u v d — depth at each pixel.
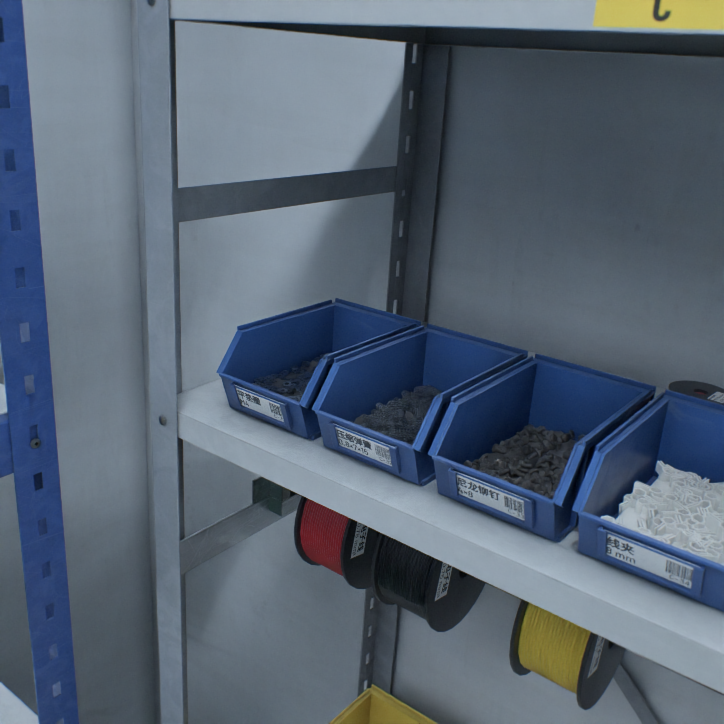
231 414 0.720
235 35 1.113
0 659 1.354
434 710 1.190
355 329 0.803
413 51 0.948
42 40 1.136
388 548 0.767
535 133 0.880
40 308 0.723
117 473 1.452
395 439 0.604
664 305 0.838
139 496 1.509
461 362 0.734
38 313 0.722
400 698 1.229
